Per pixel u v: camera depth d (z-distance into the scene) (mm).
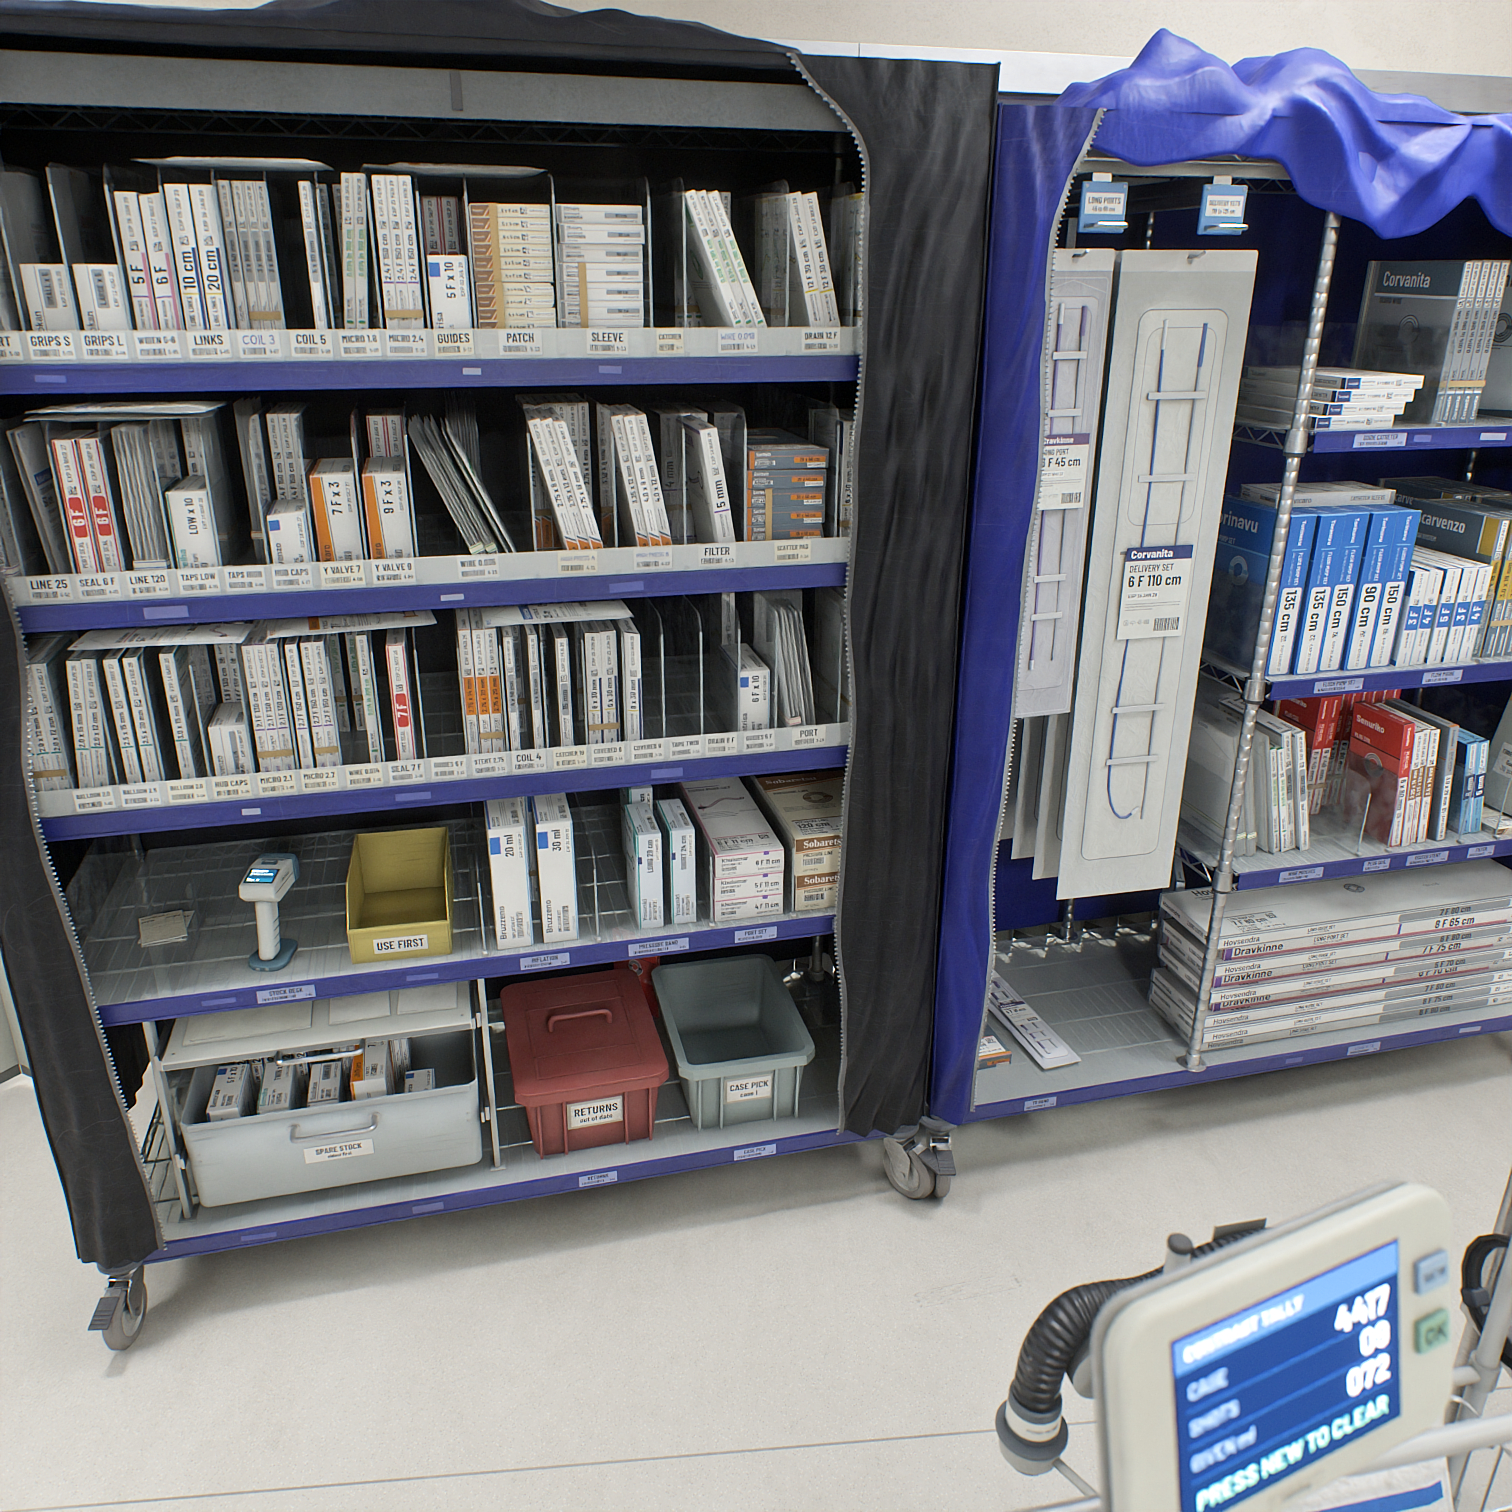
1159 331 2084
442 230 1884
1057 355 2049
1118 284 2137
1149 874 2507
